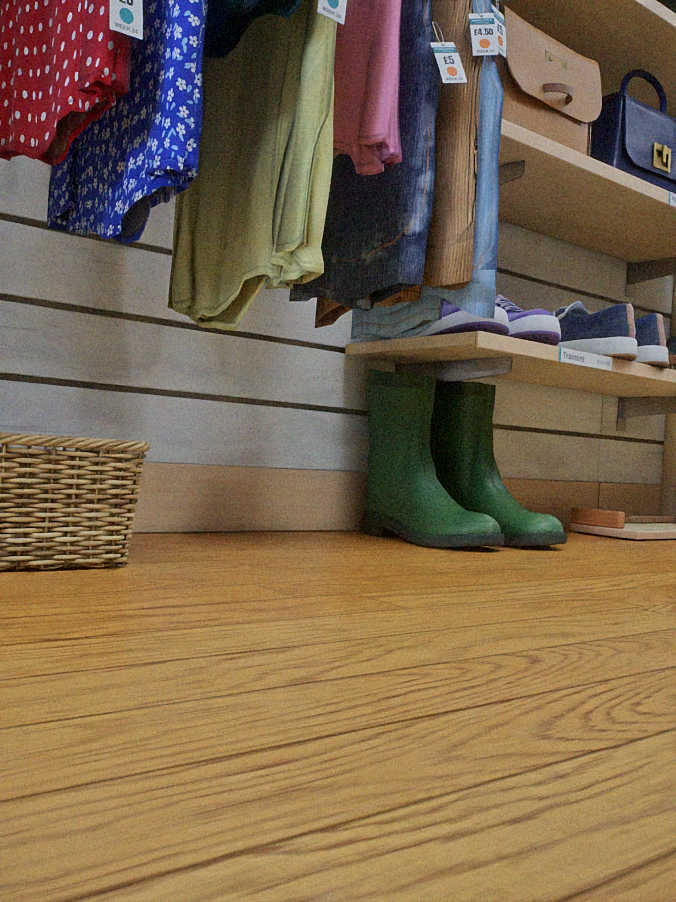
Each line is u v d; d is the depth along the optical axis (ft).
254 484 4.280
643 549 4.652
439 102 3.187
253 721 1.330
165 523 3.983
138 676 1.544
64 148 2.533
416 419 4.362
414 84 3.083
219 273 3.101
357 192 3.314
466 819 1.016
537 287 5.610
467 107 3.110
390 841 0.946
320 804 1.033
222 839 0.926
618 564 3.843
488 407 4.644
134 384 3.882
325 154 2.649
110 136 2.725
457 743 1.286
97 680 1.502
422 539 4.097
